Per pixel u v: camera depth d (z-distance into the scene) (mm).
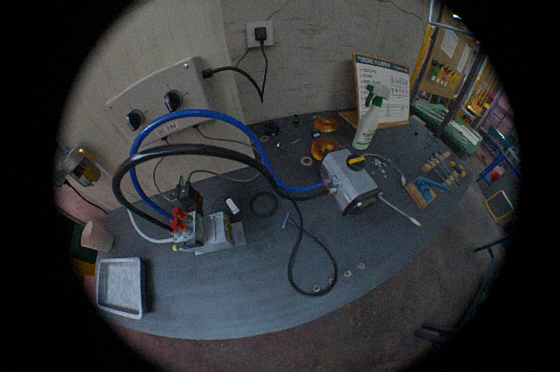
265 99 516
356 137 424
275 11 261
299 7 261
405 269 751
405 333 422
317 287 214
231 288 212
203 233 211
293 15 282
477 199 980
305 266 242
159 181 322
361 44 399
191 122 194
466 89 256
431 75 514
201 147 79
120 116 121
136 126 135
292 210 321
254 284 220
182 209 214
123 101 110
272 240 278
